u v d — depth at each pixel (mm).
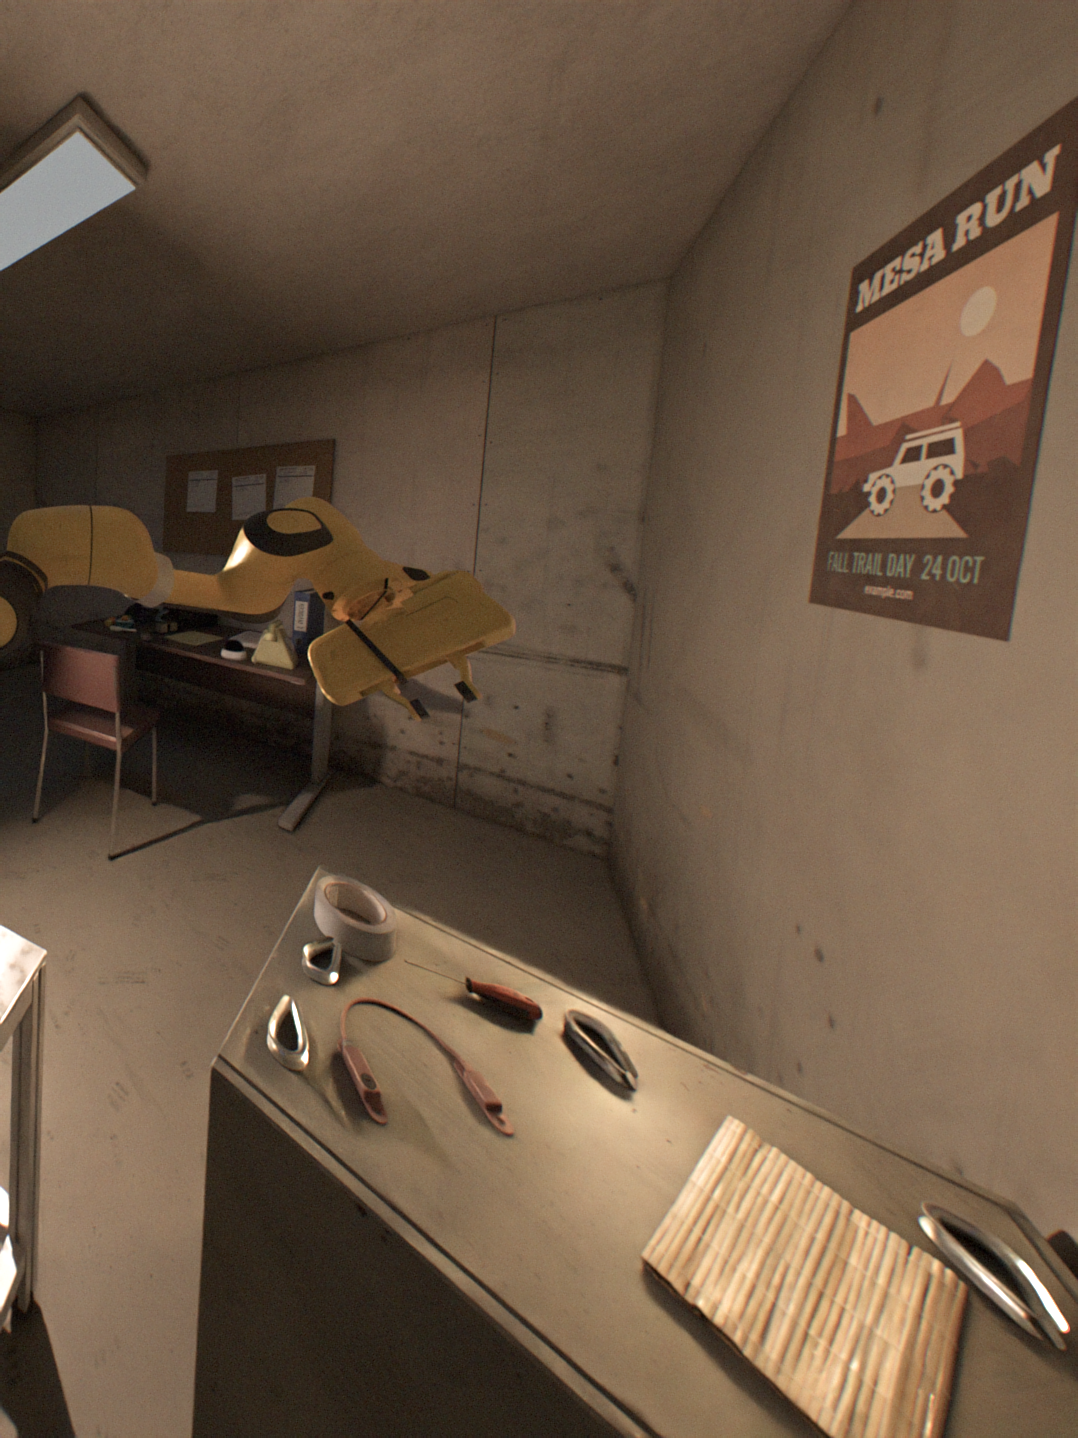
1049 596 478
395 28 934
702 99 1062
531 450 2037
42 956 746
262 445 2859
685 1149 470
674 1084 526
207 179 1348
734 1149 463
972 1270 393
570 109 1096
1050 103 517
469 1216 419
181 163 1292
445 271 1774
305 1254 461
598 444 1901
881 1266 392
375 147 1220
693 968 1135
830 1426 318
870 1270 389
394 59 994
